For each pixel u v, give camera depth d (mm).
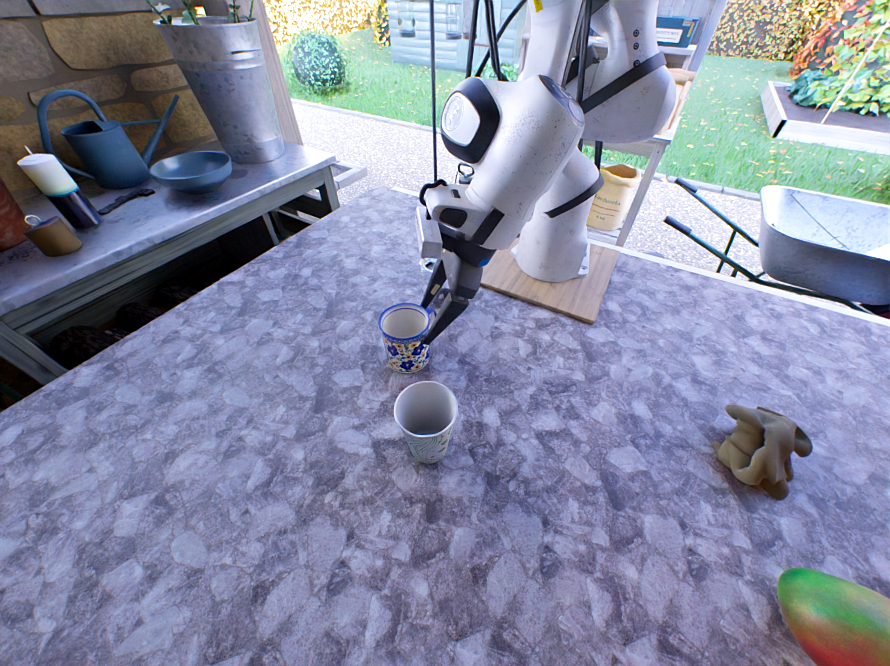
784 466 471
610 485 471
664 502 457
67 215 758
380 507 446
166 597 379
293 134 1322
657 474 482
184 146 1151
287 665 343
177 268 1229
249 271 788
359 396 562
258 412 538
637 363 621
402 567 402
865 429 537
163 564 399
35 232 666
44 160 695
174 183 845
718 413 552
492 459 493
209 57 854
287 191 1055
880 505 459
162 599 377
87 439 503
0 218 695
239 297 725
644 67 494
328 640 357
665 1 1466
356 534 424
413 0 1487
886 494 469
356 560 406
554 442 513
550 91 342
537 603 381
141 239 760
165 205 869
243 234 1172
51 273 670
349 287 755
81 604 373
